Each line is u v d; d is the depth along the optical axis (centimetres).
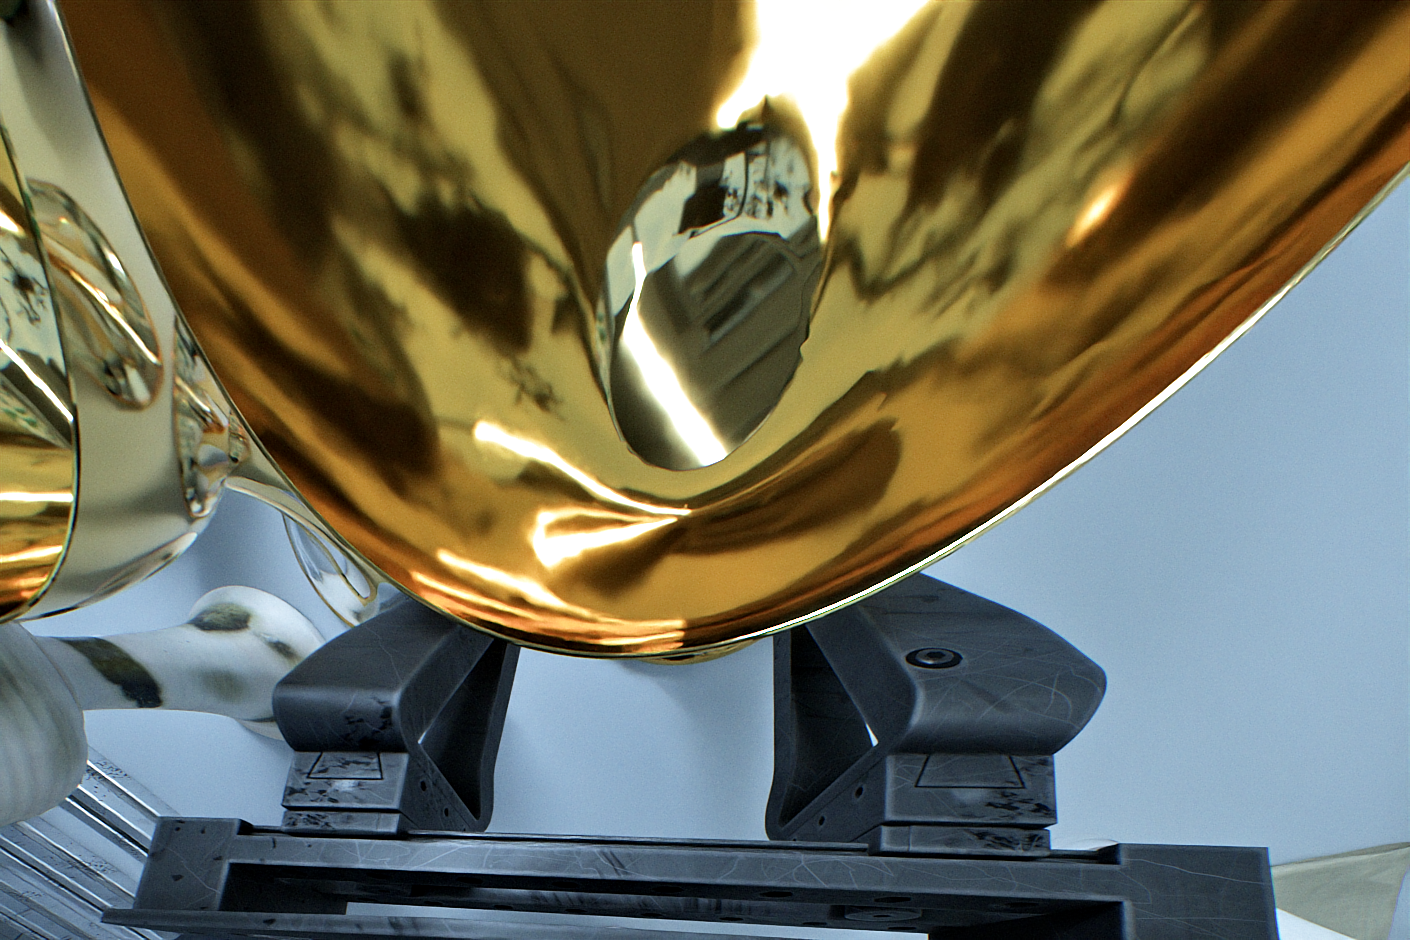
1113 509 16.4
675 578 9.3
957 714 5.6
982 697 5.5
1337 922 23.5
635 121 7.0
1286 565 16.4
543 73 6.5
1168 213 5.0
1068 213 5.8
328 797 7.2
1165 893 5.6
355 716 6.7
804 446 8.9
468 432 8.6
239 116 5.4
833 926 9.1
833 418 8.5
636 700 24.1
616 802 28.3
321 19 5.4
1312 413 14.3
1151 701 19.7
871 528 7.2
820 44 6.3
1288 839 22.0
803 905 8.5
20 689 13.1
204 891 7.4
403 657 7.1
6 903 47.6
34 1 5.2
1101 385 5.2
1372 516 15.3
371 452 7.5
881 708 6.3
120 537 8.2
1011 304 6.4
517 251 7.7
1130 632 18.4
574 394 9.3
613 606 8.8
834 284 7.9
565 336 8.7
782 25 6.3
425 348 7.8
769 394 9.0
